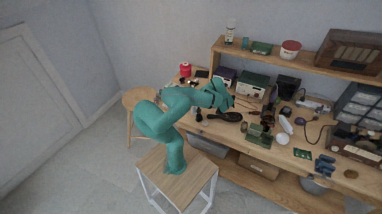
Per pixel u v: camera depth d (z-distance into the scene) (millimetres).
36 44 1671
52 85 1889
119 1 1781
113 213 1769
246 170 1792
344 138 1230
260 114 1430
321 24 1256
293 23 1308
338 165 1180
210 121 1388
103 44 2227
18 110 1736
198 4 1486
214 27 1540
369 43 1079
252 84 1473
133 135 2293
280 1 1264
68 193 1891
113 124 2404
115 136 2288
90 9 1990
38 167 2047
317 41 1319
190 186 1213
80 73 2089
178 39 1754
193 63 1850
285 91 1480
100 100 2432
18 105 1724
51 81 1871
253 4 1333
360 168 1172
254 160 1664
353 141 1226
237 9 1392
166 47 1870
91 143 2233
